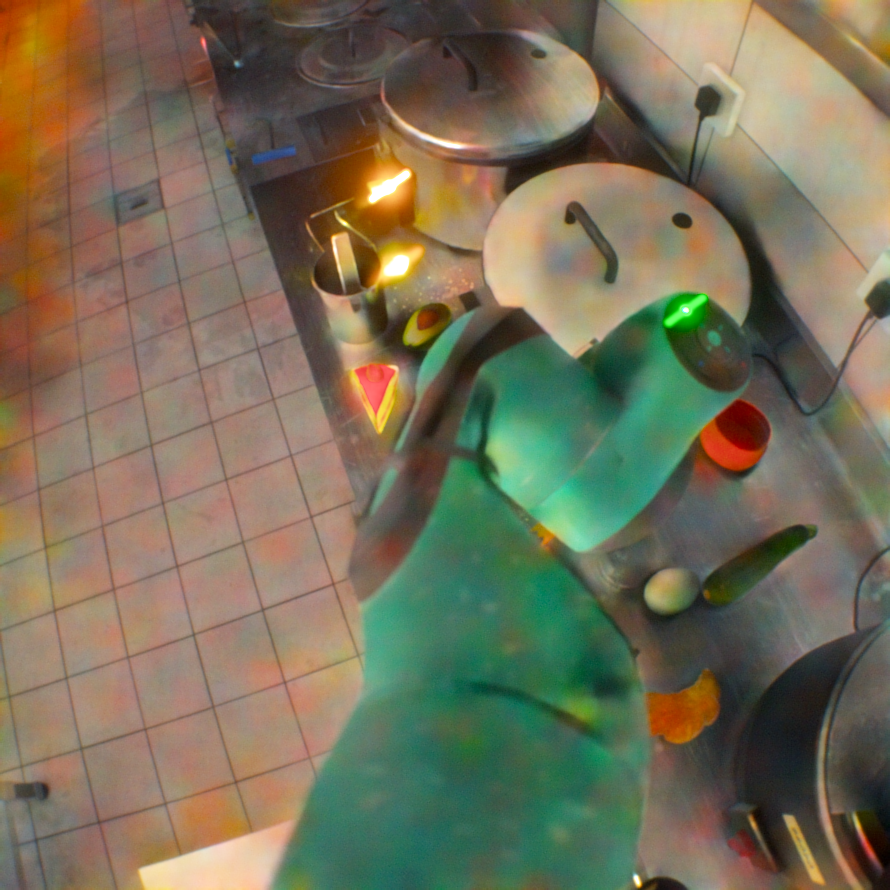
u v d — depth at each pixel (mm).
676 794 740
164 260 2288
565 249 779
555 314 756
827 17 380
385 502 277
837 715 535
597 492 395
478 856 149
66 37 3160
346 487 1866
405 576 251
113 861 1431
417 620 233
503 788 165
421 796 163
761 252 972
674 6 906
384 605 253
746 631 824
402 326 1063
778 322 952
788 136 810
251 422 1972
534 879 147
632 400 401
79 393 2055
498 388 378
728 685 795
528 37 1000
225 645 1681
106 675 1651
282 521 1829
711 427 905
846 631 811
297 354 2071
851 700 540
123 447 1957
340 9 1600
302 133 1363
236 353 2086
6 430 2010
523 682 198
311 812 176
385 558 258
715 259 772
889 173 670
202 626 1706
